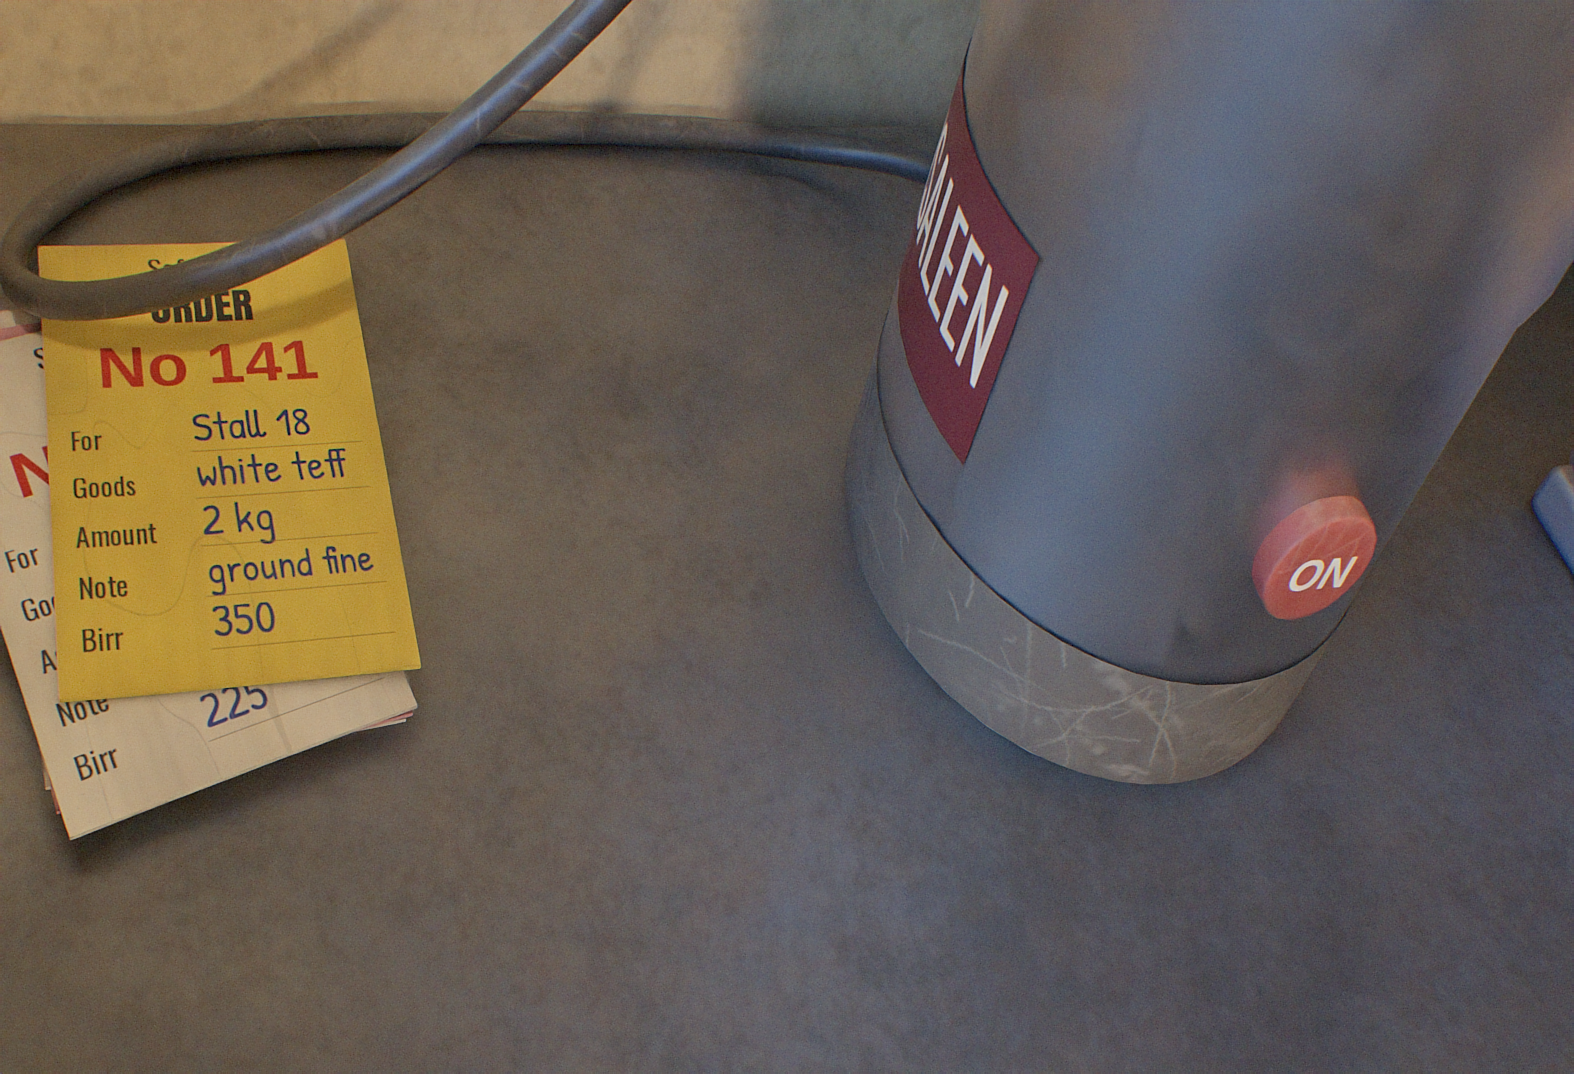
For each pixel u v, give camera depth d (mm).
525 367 386
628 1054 300
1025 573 325
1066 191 286
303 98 422
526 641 344
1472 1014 339
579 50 300
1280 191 261
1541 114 248
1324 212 260
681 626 354
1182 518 303
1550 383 457
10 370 351
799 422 394
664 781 332
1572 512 414
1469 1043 335
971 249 311
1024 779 350
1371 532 302
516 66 302
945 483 333
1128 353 290
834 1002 313
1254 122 257
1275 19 248
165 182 396
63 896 295
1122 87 269
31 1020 282
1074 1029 320
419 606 344
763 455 386
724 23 439
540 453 373
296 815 313
